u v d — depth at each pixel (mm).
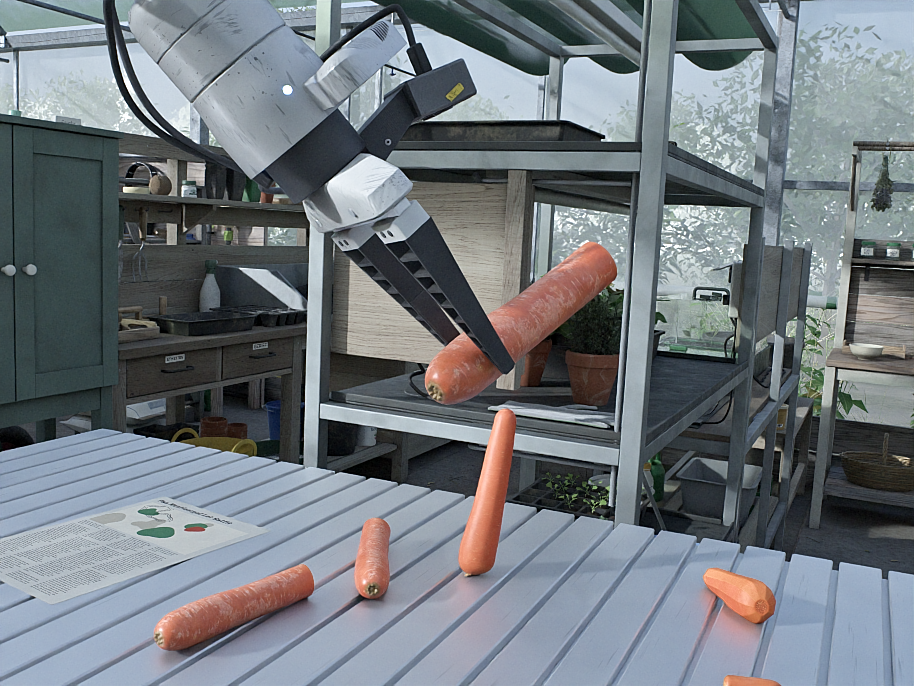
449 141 1390
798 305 3619
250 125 475
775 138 4714
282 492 1279
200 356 3138
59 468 1339
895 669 822
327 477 1383
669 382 1890
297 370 3669
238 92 469
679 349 3040
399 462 4568
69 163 2484
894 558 3798
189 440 3703
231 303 3973
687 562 1110
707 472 3731
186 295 3902
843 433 4786
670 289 5151
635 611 927
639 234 1242
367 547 980
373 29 484
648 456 1327
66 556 996
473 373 537
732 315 2404
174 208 3784
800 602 969
